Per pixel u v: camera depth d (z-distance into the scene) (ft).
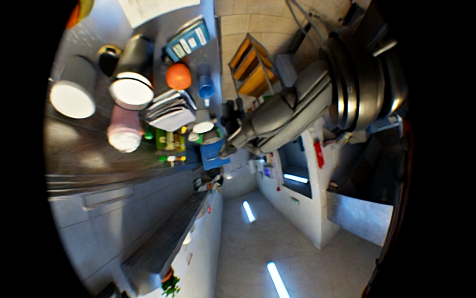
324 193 3.168
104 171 0.513
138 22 0.284
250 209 10.055
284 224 5.979
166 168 1.706
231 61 3.909
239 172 15.066
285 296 1.716
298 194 4.783
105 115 0.586
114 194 0.988
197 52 0.666
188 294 1.554
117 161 0.702
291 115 0.190
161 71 0.673
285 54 4.109
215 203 8.994
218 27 0.825
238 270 3.895
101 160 0.497
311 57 2.759
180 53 0.556
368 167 2.499
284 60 4.037
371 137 3.197
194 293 1.777
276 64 4.515
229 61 4.033
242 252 5.086
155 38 0.428
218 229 7.391
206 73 0.908
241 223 8.218
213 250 4.807
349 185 2.647
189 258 2.480
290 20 2.428
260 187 12.985
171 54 0.533
